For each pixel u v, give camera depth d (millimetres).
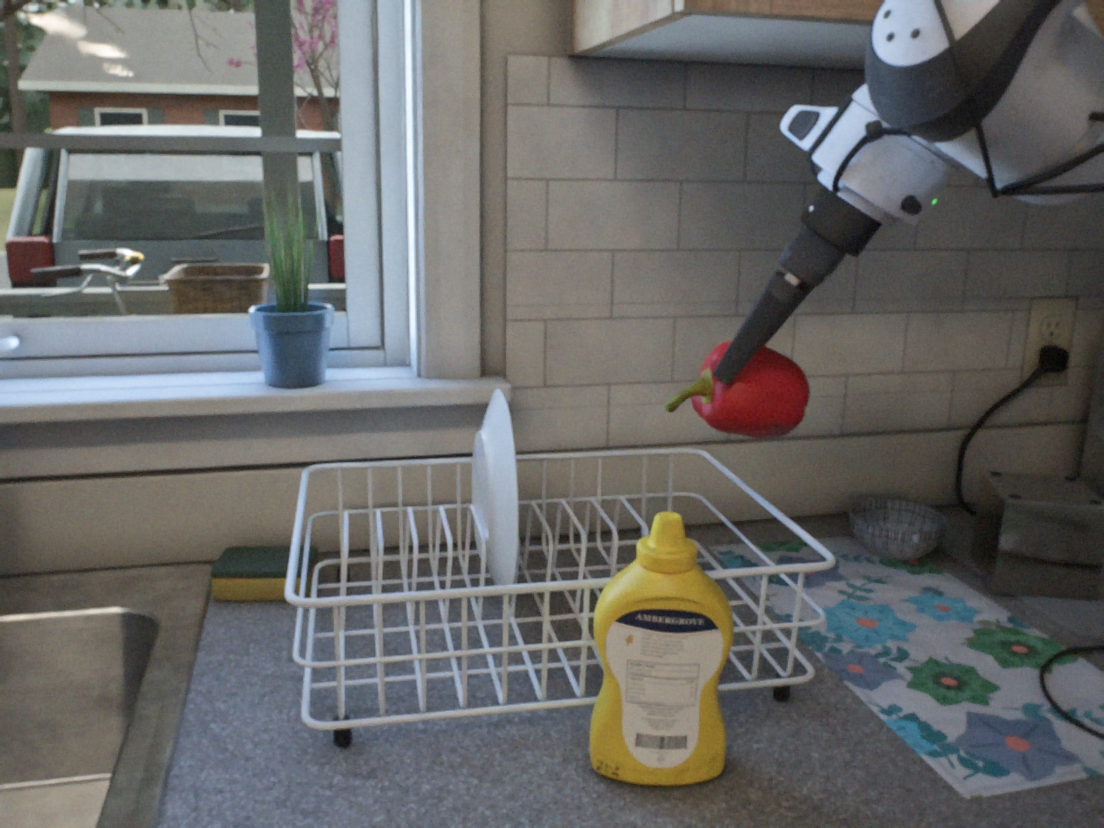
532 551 1020
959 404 1217
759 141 1070
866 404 1185
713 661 646
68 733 919
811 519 1182
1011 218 1170
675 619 633
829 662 836
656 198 1058
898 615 926
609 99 1020
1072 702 775
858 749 711
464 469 1068
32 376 1015
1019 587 966
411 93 976
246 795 648
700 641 641
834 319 1146
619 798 652
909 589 985
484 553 843
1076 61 502
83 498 979
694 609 633
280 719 738
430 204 997
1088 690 793
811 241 654
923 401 1203
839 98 1080
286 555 968
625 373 1099
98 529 990
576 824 625
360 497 1048
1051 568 955
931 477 1219
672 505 1141
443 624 851
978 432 1219
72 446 967
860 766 690
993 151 531
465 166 989
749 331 674
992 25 473
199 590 949
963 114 501
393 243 1071
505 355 1063
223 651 840
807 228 667
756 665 752
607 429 1111
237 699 765
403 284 1085
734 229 1088
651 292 1083
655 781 660
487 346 1058
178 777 665
